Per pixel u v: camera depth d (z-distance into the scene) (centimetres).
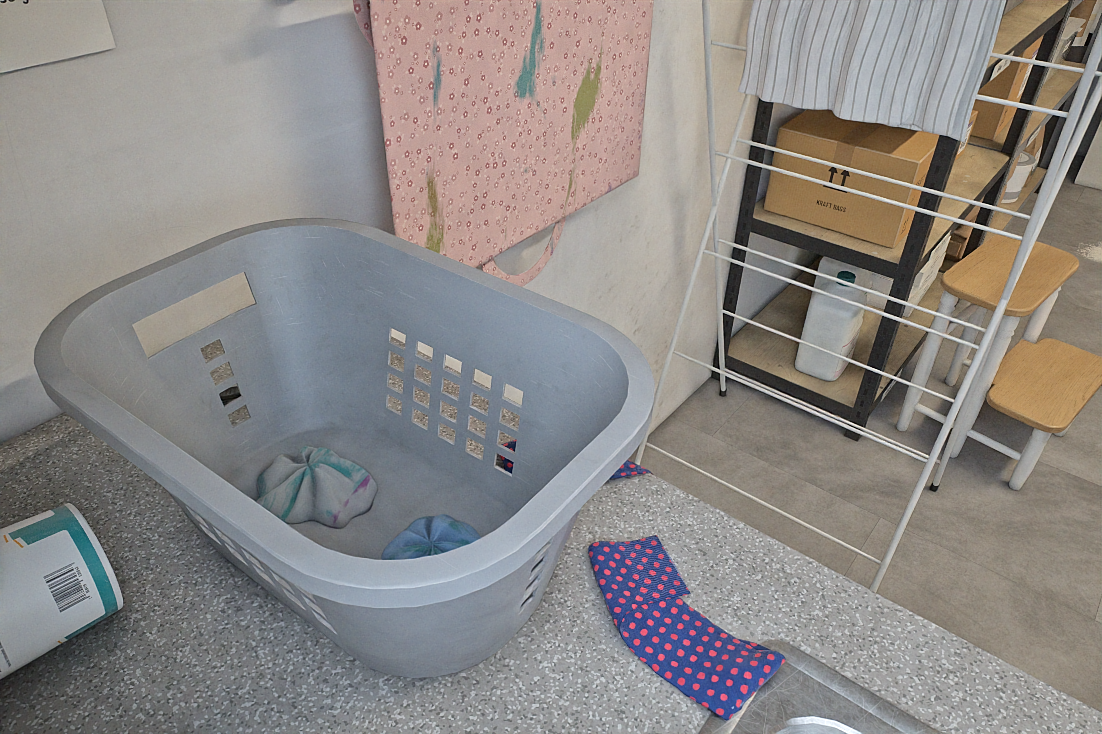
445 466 75.2
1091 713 57.3
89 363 60.8
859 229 194.3
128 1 72.7
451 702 57.4
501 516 71.2
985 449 214.4
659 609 63.6
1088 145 378.2
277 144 90.8
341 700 57.4
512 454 69.4
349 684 58.4
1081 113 374.1
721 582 66.2
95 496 73.1
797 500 198.5
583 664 60.0
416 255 69.1
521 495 70.2
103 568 58.2
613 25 116.5
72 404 52.6
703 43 158.4
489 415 69.6
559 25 107.0
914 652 61.1
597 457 49.1
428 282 68.9
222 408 73.6
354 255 73.4
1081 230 318.9
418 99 92.4
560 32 107.8
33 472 75.5
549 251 130.9
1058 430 185.9
